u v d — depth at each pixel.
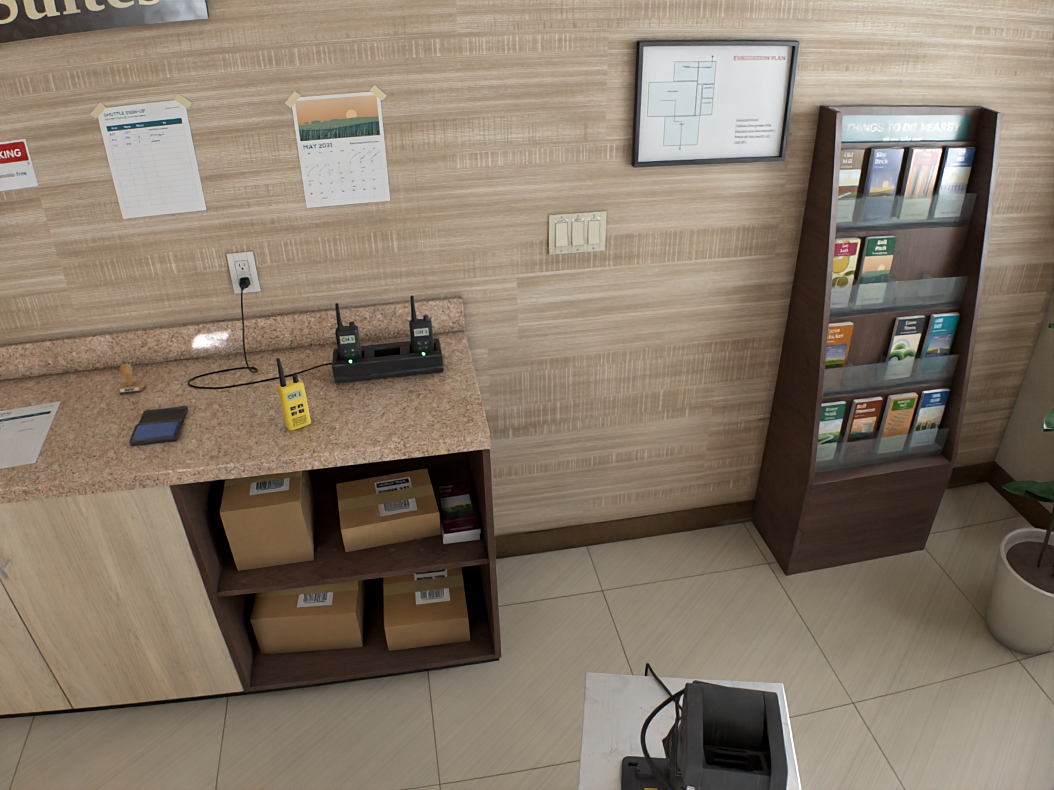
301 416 1.756
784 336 2.424
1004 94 2.124
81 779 1.922
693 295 2.289
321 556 2.002
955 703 2.113
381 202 1.968
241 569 1.954
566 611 2.473
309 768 1.986
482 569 2.309
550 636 2.385
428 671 2.272
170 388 1.932
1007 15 1.996
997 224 2.361
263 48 1.719
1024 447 2.778
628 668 2.273
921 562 2.618
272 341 2.087
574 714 2.137
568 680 2.239
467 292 2.147
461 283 2.130
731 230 2.199
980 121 2.126
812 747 2.020
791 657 2.289
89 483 1.607
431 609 2.199
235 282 1.997
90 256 1.885
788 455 2.484
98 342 1.986
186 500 1.739
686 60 1.912
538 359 2.304
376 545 2.033
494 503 2.562
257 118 1.799
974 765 1.937
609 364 2.361
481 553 2.010
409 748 2.044
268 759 2.006
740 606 2.474
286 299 2.055
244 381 1.957
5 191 1.755
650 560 2.666
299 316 2.064
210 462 1.658
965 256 2.277
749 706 0.679
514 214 2.054
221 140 1.808
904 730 2.048
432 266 2.087
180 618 1.895
